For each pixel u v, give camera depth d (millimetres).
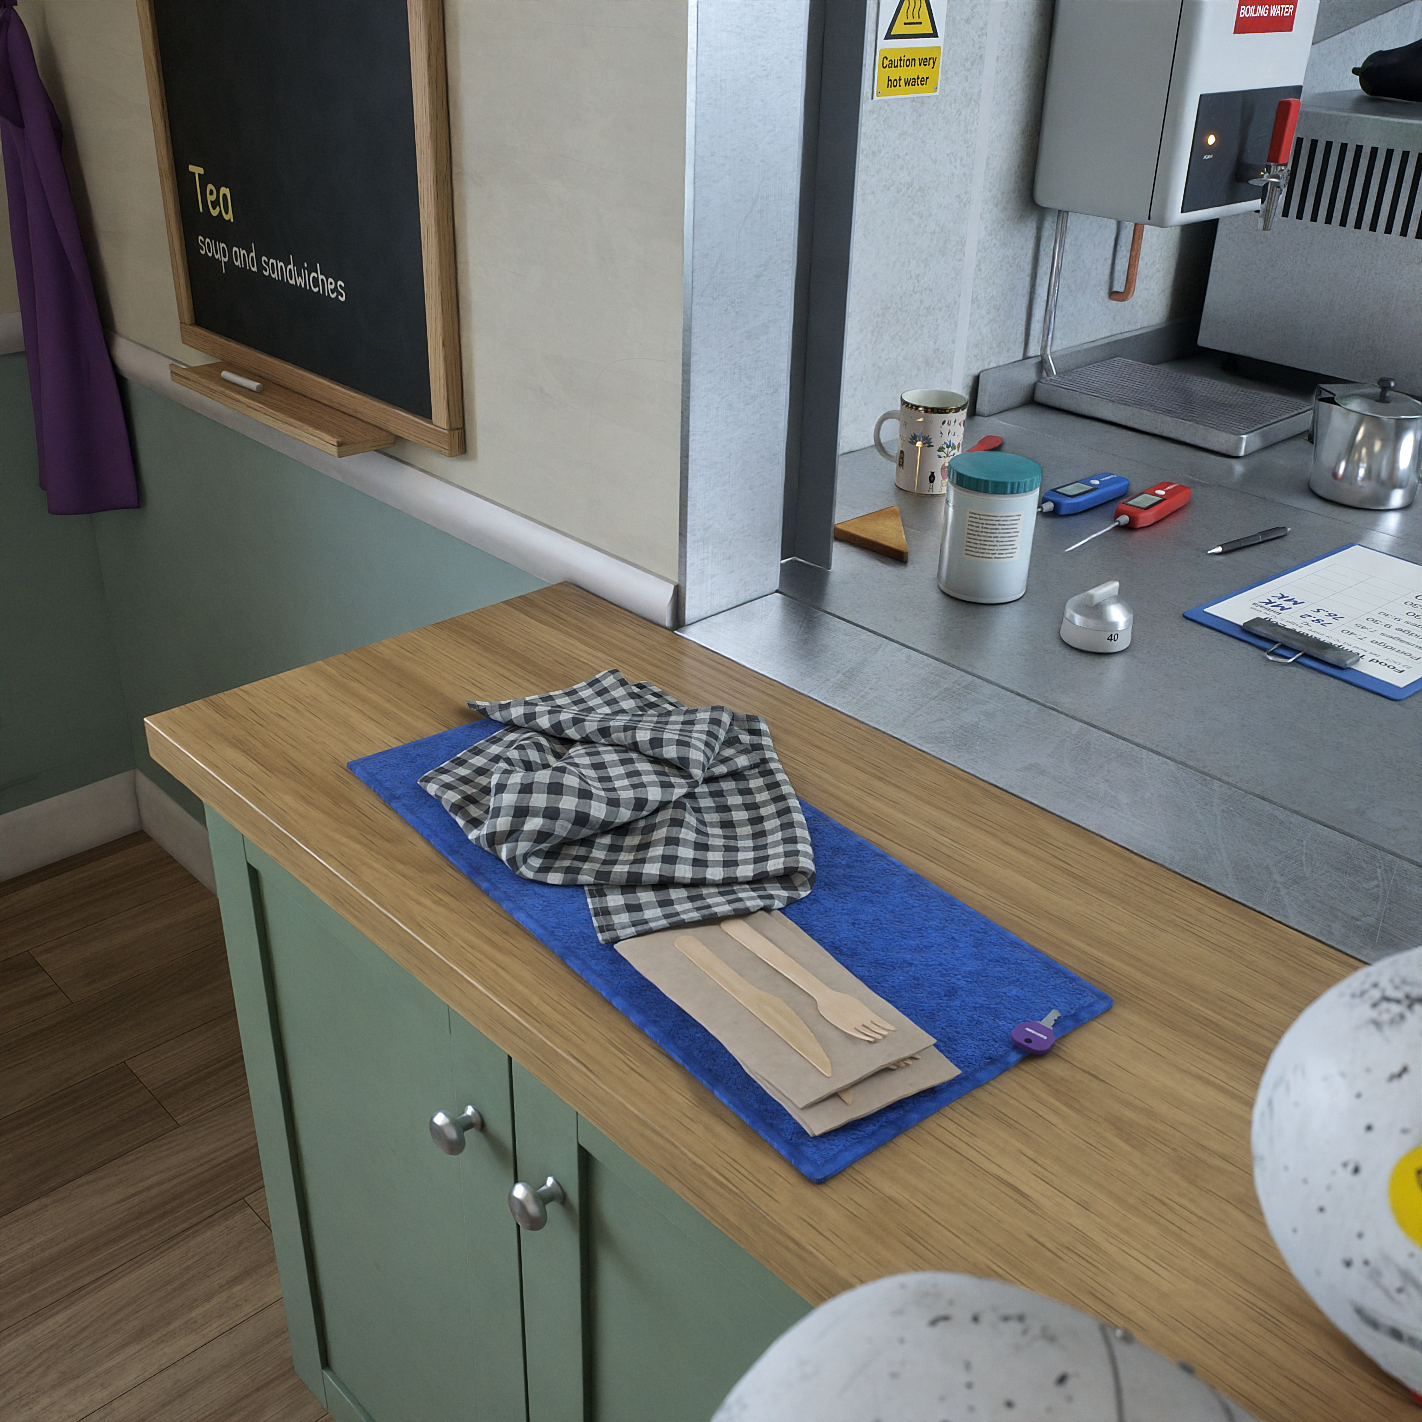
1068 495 1717
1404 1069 250
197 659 2346
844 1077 833
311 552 1945
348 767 1171
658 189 1267
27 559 2440
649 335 1334
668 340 1317
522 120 1369
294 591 2018
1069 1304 732
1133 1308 730
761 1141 825
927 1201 789
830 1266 750
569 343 1420
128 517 2373
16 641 2477
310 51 1562
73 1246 1896
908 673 1341
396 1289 1330
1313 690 1336
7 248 2246
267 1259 1888
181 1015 2299
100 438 2237
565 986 940
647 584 1432
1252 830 1121
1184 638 1427
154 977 2379
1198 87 1777
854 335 1839
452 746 1198
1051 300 2049
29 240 2153
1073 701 1304
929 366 1966
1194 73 1767
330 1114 1312
